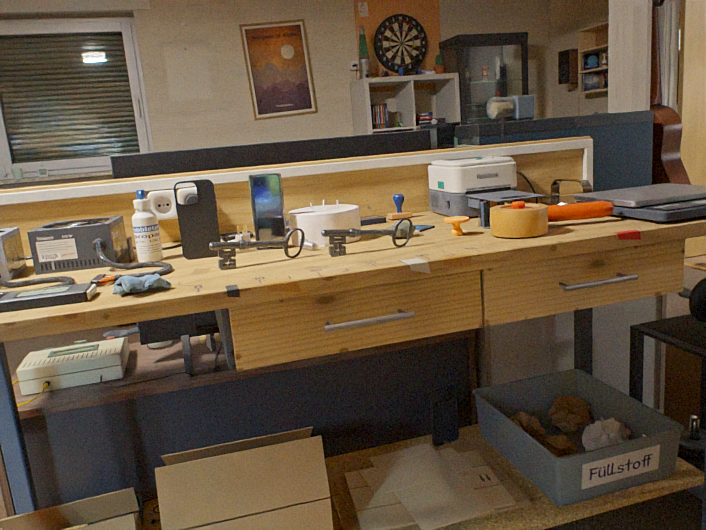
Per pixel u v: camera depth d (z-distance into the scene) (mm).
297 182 1512
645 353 1999
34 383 1549
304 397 1680
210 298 925
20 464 1394
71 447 1524
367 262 1041
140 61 4521
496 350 1831
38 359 1598
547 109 5369
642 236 1135
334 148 1725
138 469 1583
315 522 1200
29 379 1545
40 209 1357
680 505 1664
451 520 1301
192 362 1696
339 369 1695
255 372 1614
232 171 1462
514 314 1115
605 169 1866
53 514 1219
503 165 1429
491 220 1176
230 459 1166
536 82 5291
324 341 1017
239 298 938
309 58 4683
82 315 876
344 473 1523
